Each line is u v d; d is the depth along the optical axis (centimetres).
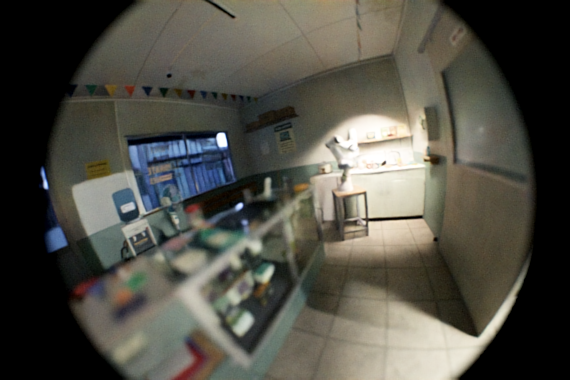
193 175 243.4
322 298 118.6
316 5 89.7
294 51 165.7
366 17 102.5
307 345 79.7
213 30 99.0
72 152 83.1
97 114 103.3
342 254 171.9
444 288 82.5
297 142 300.0
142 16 51.4
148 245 146.0
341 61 201.5
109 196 124.4
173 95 187.6
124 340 18.7
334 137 178.0
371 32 127.2
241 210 105.7
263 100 302.4
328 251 184.6
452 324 55.1
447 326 55.9
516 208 32.0
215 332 42.7
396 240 165.6
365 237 192.3
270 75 221.7
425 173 169.6
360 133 243.0
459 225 86.1
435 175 138.4
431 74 93.3
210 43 115.4
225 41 119.8
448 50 53.7
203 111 253.0
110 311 23.4
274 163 338.3
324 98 249.8
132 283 35.7
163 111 185.7
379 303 96.9
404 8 75.9
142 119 158.5
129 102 137.8
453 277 85.6
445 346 45.7
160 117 182.6
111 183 127.0
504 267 35.3
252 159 362.0
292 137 301.1
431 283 92.9
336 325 90.2
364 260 151.3
